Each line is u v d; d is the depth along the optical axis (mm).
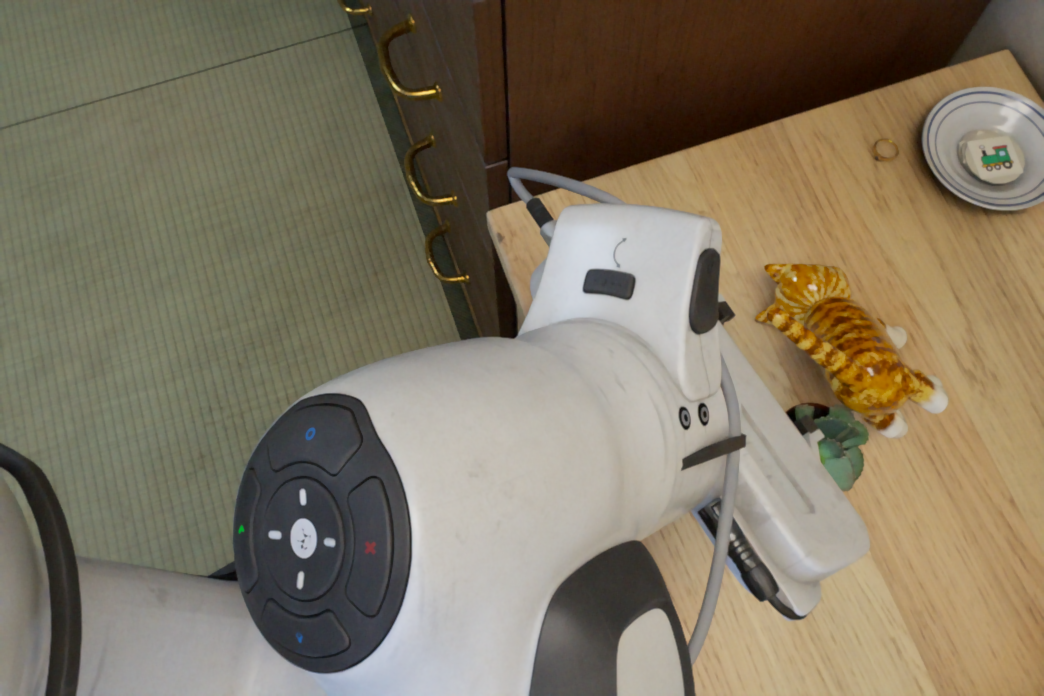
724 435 347
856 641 598
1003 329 671
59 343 1421
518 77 637
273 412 1379
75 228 1489
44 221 1494
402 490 222
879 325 602
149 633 275
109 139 1547
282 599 238
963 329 672
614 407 296
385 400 238
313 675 239
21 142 1546
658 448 307
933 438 644
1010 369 661
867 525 623
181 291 1449
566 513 258
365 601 222
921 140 727
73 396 1391
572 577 261
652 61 674
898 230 700
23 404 1387
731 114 787
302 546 236
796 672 591
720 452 336
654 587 279
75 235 1485
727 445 339
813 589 384
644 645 270
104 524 1324
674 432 313
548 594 256
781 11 672
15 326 1431
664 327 328
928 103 739
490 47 602
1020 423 647
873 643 597
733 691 588
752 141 728
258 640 315
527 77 640
